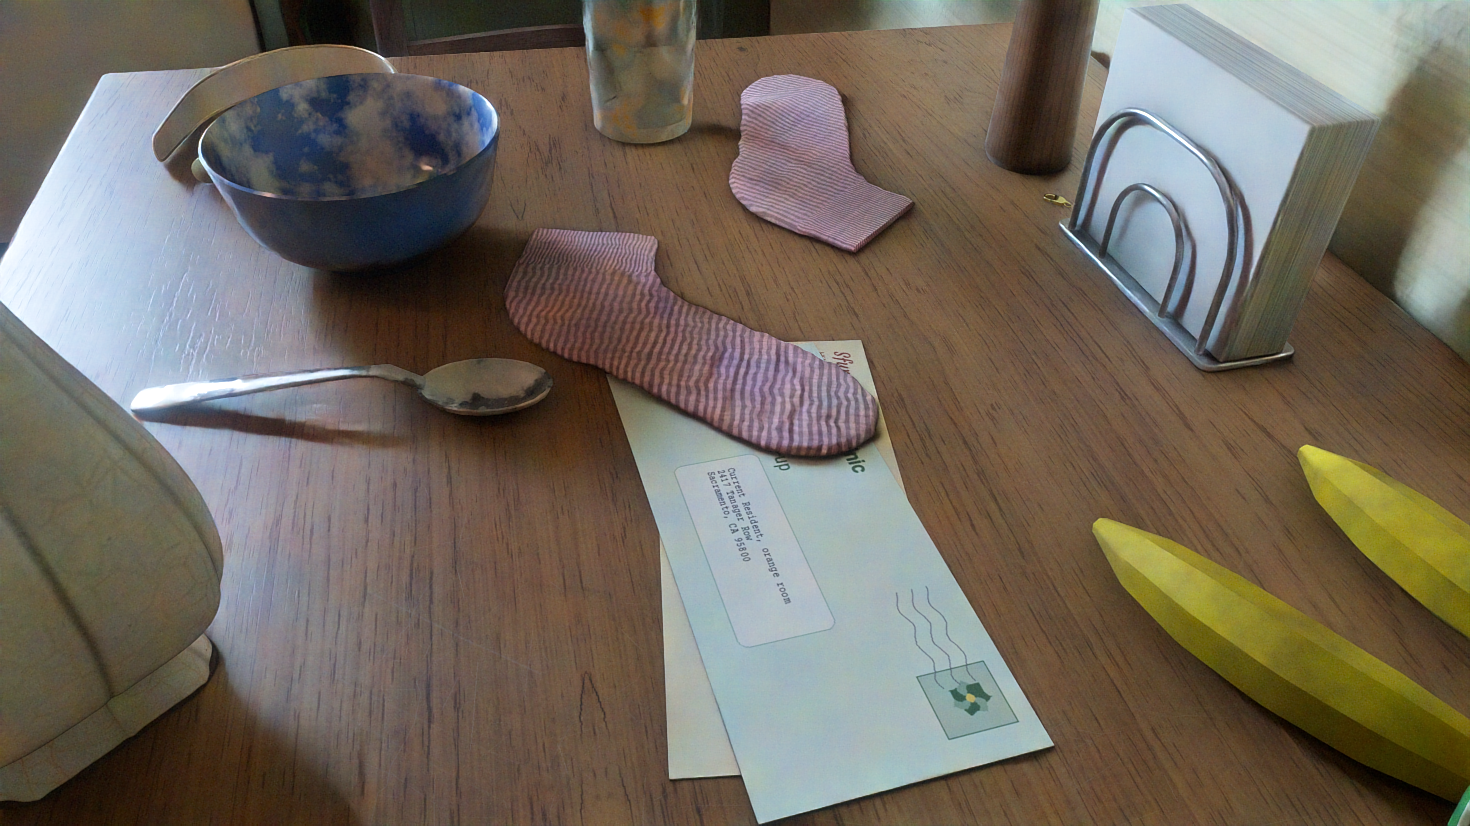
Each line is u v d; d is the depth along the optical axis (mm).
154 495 319
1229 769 362
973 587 421
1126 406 511
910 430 493
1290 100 474
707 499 452
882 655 393
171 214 624
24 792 336
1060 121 669
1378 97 607
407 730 365
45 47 1629
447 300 564
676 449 476
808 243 618
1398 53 590
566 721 369
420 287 573
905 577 422
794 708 374
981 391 517
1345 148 466
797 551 431
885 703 377
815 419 486
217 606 350
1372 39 606
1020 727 370
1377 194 616
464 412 481
